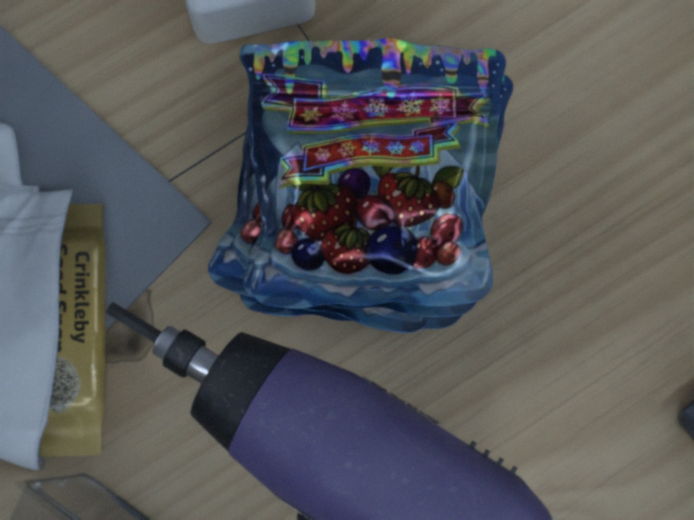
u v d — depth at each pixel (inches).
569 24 33.32
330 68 30.28
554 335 31.84
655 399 31.52
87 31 33.45
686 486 31.13
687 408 30.54
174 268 32.27
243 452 24.12
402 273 29.30
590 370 31.67
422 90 30.22
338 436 23.58
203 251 32.34
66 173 32.60
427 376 31.70
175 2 33.57
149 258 32.17
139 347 31.89
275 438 23.74
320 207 29.35
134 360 31.86
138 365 31.84
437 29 33.34
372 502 23.48
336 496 23.63
